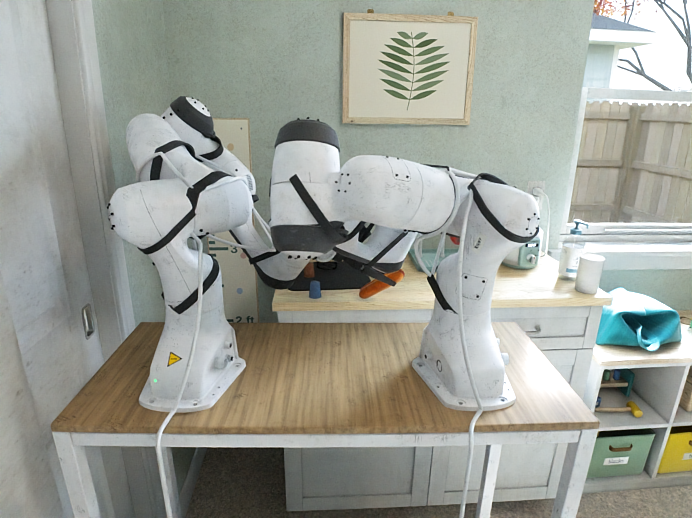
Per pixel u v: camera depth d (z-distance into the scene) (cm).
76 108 94.3
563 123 160.5
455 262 80.1
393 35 147.3
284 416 75.4
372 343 99.7
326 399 80.1
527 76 154.8
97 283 106.7
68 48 90.6
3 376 70.2
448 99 154.6
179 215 74.9
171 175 84.1
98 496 109.3
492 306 128.3
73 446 73.7
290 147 65.2
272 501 164.4
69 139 96.2
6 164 77.2
